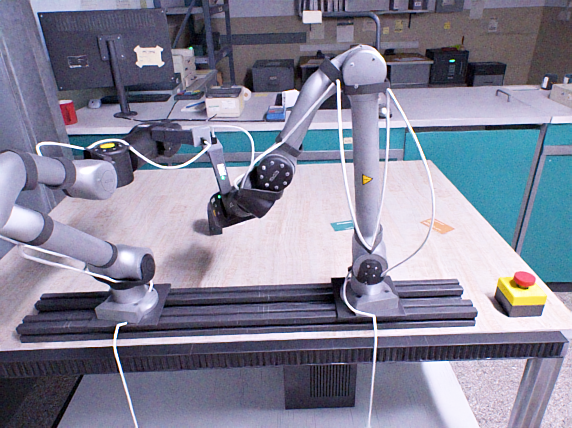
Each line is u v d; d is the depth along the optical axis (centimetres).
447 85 507.3
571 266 215.4
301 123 72.2
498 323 87.5
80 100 224.9
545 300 87.0
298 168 167.8
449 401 141.7
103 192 71.8
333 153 190.0
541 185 195.7
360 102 68.3
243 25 519.4
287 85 489.9
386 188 148.4
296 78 546.3
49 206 195.8
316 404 139.6
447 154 190.2
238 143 190.0
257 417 138.4
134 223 131.0
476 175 194.4
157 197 147.5
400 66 472.1
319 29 518.9
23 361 83.0
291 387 135.8
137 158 81.8
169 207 140.2
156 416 140.0
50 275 107.7
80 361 83.4
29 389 180.8
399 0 503.0
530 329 85.8
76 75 193.2
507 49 524.8
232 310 87.3
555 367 92.1
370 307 83.9
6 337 88.4
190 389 149.0
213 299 91.4
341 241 117.9
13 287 103.7
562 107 192.3
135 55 198.1
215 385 150.2
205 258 112.3
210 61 357.3
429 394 144.3
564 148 186.5
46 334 86.4
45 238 61.4
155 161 193.9
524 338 84.1
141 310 85.2
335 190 148.2
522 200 205.1
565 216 202.6
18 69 170.0
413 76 476.6
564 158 189.6
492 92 223.9
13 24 162.4
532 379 95.2
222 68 543.0
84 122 195.0
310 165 170.3
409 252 111.9
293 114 72.2
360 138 72.2
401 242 116.5
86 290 101.6
